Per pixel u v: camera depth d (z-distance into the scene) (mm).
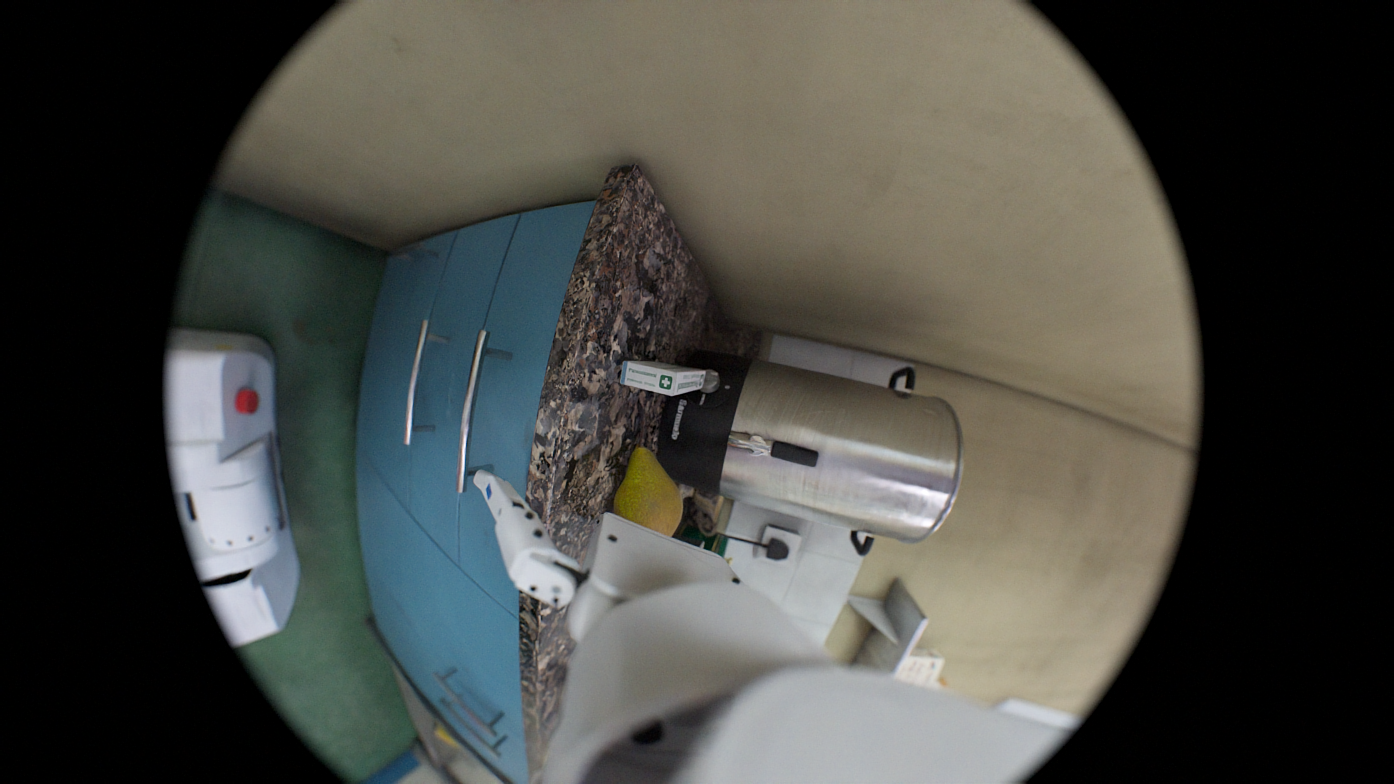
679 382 250
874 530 314
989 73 53
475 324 301
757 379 366
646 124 164
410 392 280
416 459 339
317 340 401
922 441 278
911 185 149
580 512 237
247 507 151
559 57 107
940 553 492
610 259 204
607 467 270
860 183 169
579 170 227
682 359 407
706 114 147
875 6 52
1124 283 88
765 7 69
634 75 122
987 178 109
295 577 236
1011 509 437
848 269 301
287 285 305
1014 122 66
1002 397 472
